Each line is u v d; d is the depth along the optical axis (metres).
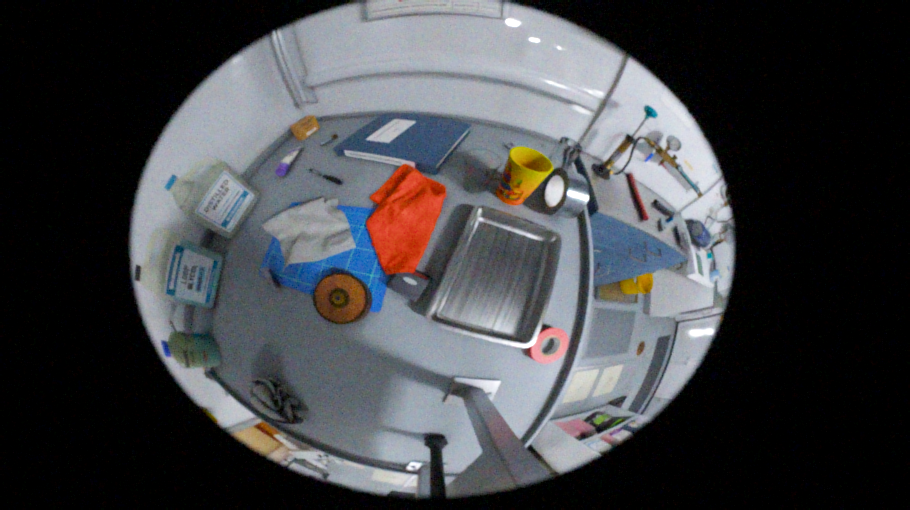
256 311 0.283
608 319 1.010
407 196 0.373
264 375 0.221
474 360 0.264
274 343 0.259
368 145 0.417
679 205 0.371
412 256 0.321
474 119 0.508
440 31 0.177
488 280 0.315
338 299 0.278
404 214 0.349
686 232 0.355
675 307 0.604
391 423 0.204
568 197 0.280
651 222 0.363
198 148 0.184
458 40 0.208
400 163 0.410
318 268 0.324
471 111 0.486
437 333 0.284
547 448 0.378
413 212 0.351
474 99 0.432
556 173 0.318
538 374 0.244
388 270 0.305
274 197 0.401
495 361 0.262
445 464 0.135
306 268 0.323
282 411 0.170
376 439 0.179
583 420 0.573
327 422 0.189
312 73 0.316
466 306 0.298
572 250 0.341
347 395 0.228
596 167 0.430
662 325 0.878
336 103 0.495
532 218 0.369
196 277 0.219
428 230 0.343
